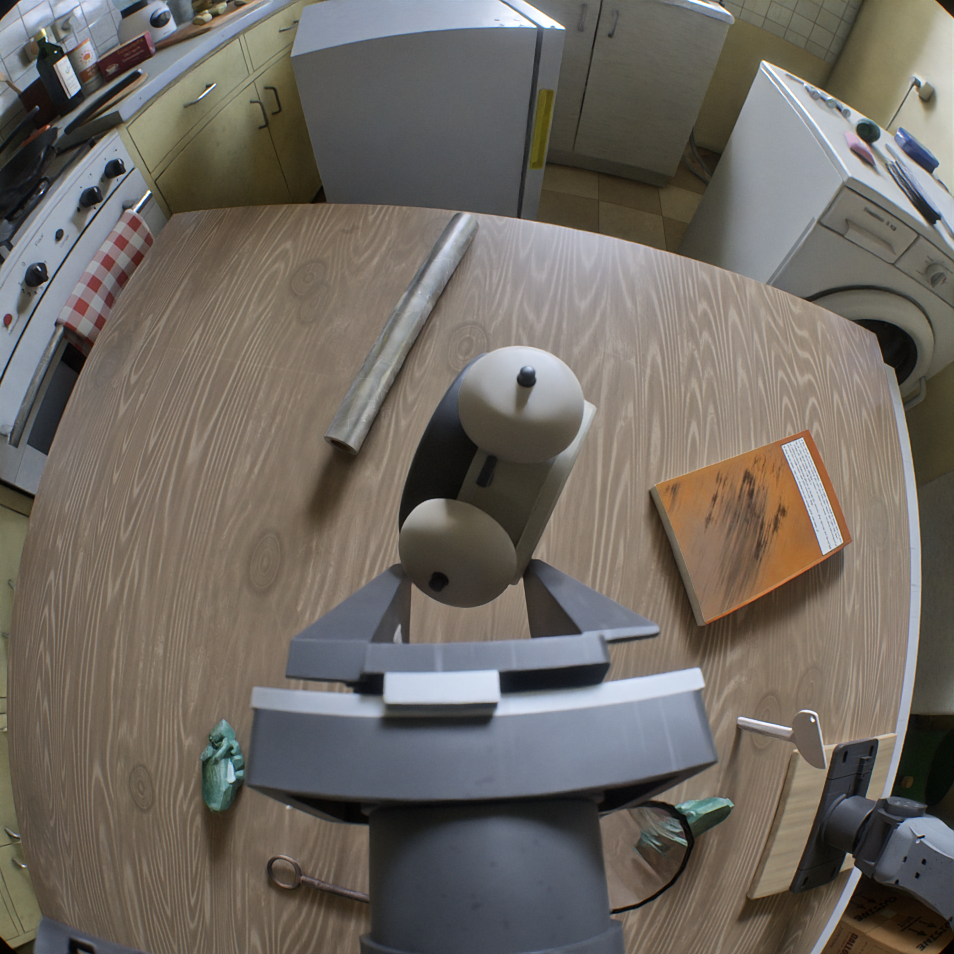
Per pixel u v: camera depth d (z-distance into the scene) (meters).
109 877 0.257
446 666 0.091
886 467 0.436
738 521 0.397
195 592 0.379
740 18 0.944
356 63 0.516
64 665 0.342
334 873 0.302
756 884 0.280
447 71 0.572
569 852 0.072
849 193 0.457
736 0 0.861
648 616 0.385
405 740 0.083
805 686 0.360
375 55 0.510
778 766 0.335
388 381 0.422
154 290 0.491
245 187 0.964
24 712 0.314
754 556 0.387
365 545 0.399
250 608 0.378
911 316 0.582
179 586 0.380
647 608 0.387
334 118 0.612
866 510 0.418
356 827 0.320
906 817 0.183
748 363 0.469
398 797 0.074
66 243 0.473
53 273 0.468
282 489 0.413
